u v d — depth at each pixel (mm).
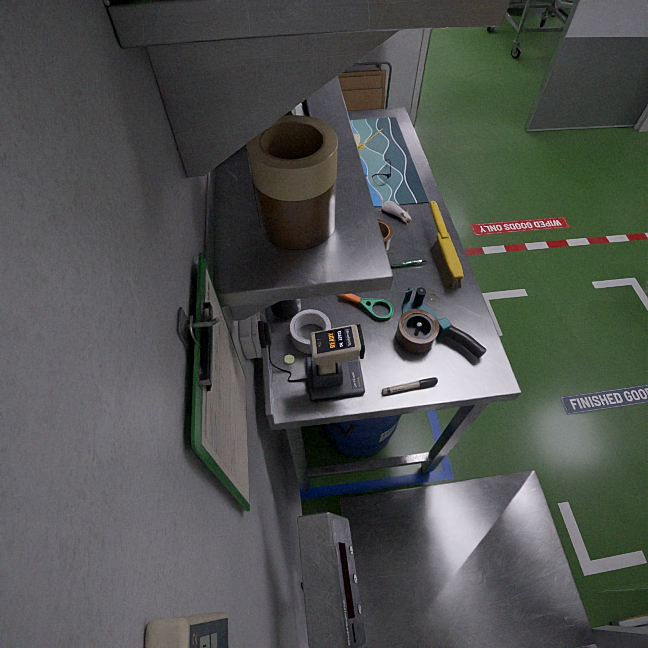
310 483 1747
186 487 375
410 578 1506
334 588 760
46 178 200
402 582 1499
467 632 1415
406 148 1522
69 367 205
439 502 1647
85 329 225
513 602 1461
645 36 2560
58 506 182
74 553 189
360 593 1481
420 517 1618
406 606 1459
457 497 1657
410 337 1036
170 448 344
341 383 1004
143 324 314
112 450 241
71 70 234
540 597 1468
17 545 152
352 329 898
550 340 2115
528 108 3246
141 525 268
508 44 3832
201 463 436
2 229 165
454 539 1575
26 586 154
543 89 2801
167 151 431
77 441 204
